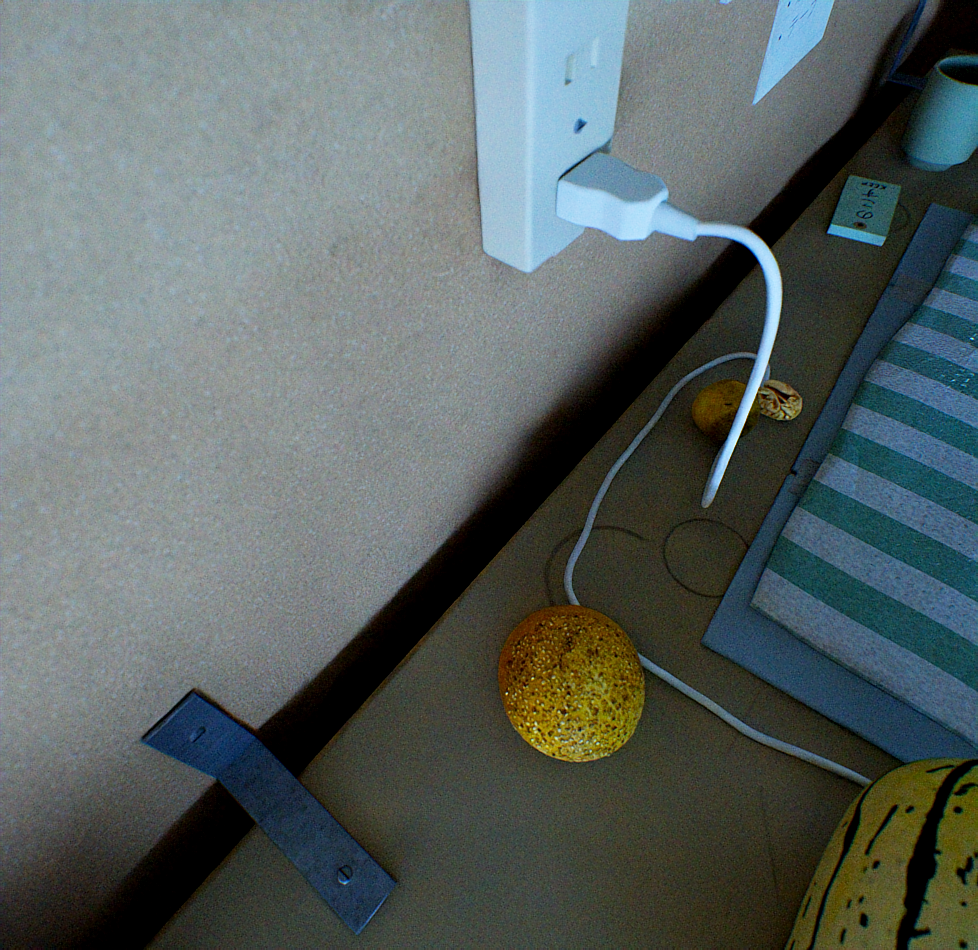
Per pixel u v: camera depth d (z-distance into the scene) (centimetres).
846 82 58.7
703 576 36.2
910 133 58.9
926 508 37.5
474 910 27.3
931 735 30.4
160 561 20.8
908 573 35.1
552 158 22.4
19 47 11.6
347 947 26.7
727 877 27.8
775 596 34.3
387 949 26.6
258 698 30.3
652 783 30.0
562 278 33.3
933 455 39.7
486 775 30.4
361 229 20.5
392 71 18.4
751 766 30.3
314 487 25.4
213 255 16.8
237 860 28.6
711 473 39.8
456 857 28.5
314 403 22.9
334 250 20.0
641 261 40.9
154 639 22.5
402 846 28.8
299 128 16.9
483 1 18.7
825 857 24.6
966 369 43.9
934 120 56.4
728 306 49.6
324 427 24.0
